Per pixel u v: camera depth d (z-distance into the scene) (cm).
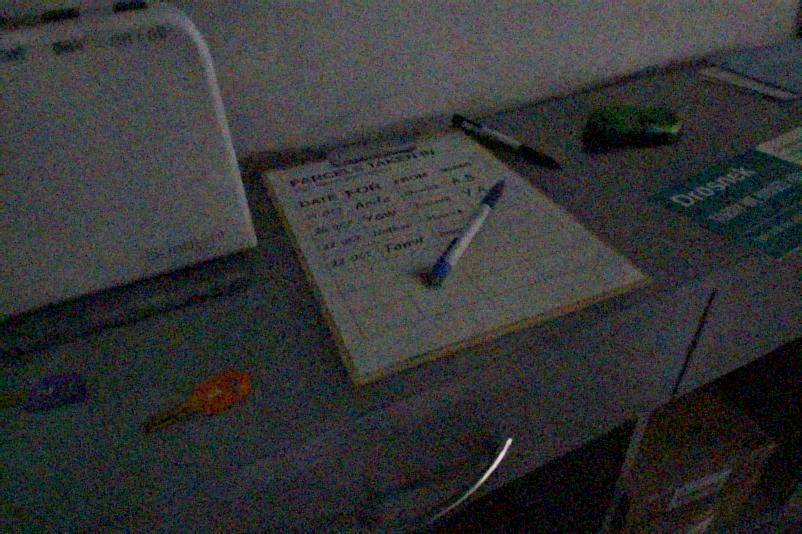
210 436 26.9
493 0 53.6
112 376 30.3
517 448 37.9
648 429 85.6
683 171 45.8
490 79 58.3
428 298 33.7
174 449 26.4
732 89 59.4
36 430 27.7
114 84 28.2
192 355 31.3
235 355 31.2
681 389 45.0
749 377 96.5
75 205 30.5
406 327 31.7
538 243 37.8
